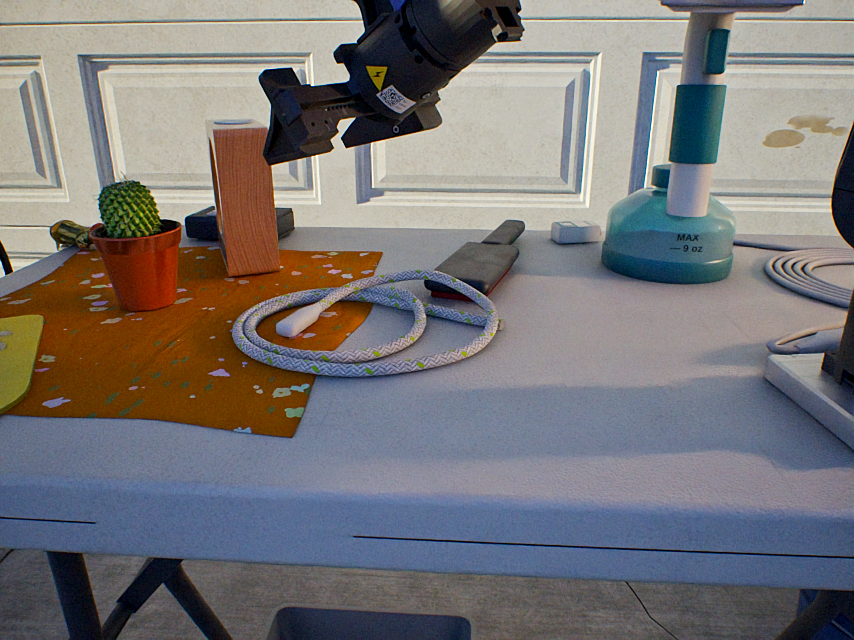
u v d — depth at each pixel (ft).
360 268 1.961
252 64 4.725
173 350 1.405
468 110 4.700
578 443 1.063
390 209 4.996
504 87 4.626
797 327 1.529
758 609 3.848
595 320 1.572
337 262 2.020
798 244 2.233
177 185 5.063
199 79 4.760
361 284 1.675
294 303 1.639
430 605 3.892
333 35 4.573
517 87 4.620
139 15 4.612
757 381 1.269
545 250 2.158
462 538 0.951
